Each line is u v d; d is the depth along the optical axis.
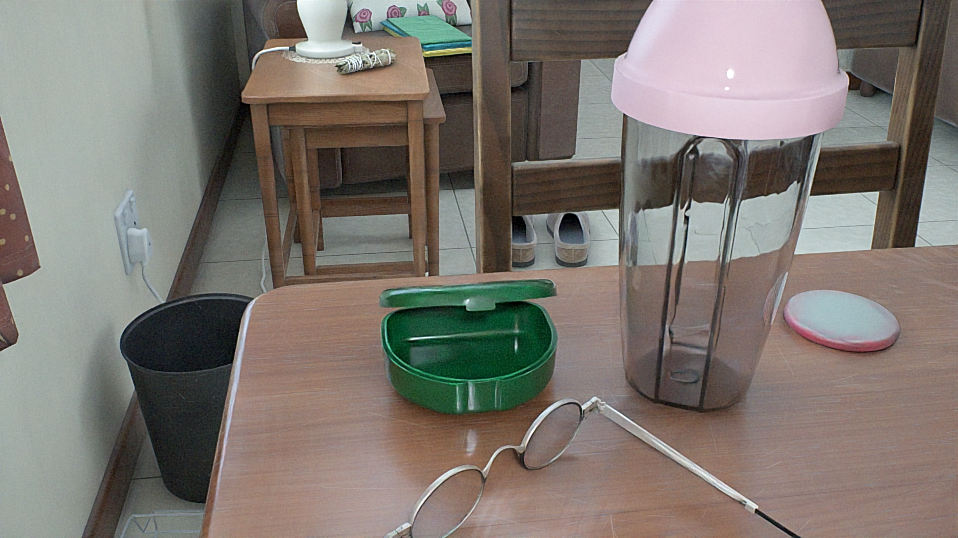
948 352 0.434
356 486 0.345
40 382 1.120
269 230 1.784
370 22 2.514
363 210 2.192
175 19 2.117
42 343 1.135
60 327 1.204
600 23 0.696
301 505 0.335
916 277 0.505
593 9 0.691
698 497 0.341
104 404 1.380
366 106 1.691
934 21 0.743
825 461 0.360
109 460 1.386
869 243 2.283
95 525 1.265
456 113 2.432
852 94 3.514
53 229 1.200
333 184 2.386
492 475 0.351
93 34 1.439
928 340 0.444
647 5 0.698
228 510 0.333
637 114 0.328
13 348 1.042
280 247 1.804
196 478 1.377
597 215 2.433
